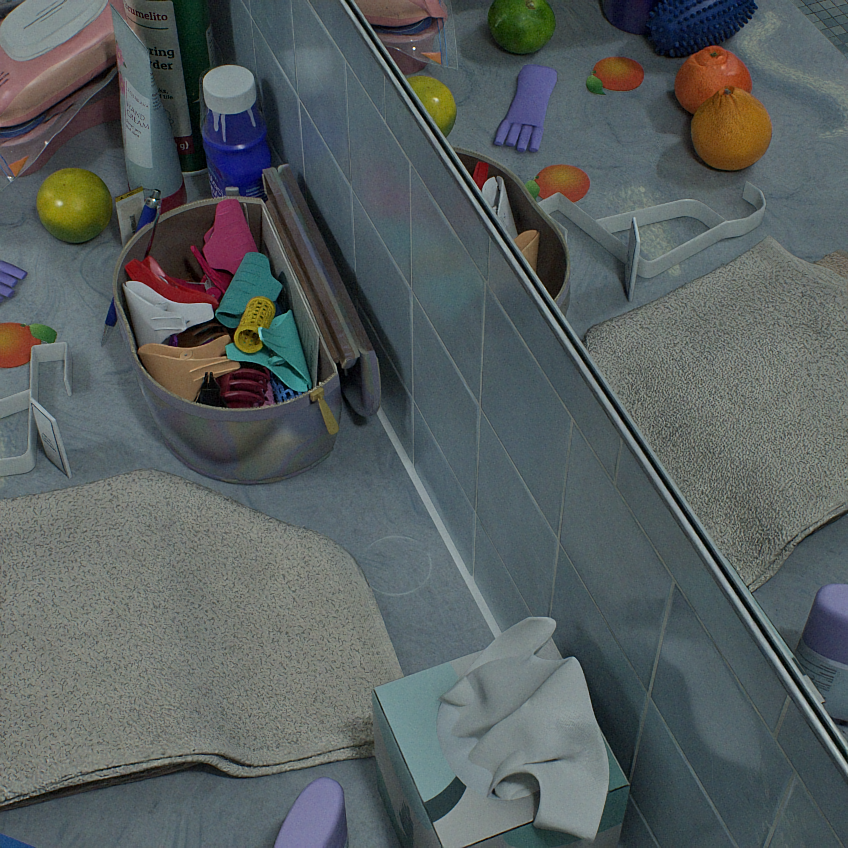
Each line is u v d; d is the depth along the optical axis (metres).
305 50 1.085
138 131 1.266
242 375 1.184
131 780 0.995
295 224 1.166
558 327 0.763
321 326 1.120
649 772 0.860
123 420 1.196
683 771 0.807
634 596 0.797
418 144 0.906
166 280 1.190
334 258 1.197
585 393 0.774
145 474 1.119
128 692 0.982
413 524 1.131
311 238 1.156
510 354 0.866
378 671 1.040
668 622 0.762
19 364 1.231
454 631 1.073
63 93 1.331
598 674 0.892
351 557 1.100
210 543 1.088
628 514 0.769
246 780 1.000
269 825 0.980
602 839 0.900
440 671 0.905
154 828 0.979
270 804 0.989
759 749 0.703
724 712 0.729
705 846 0.811
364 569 1.106
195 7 1.257
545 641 0.838
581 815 0.830
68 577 1.043
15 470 1.156
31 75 1.309
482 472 0.990
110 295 1.283
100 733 0.959
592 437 0.783
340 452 1.175
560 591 0.912
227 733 0.989
